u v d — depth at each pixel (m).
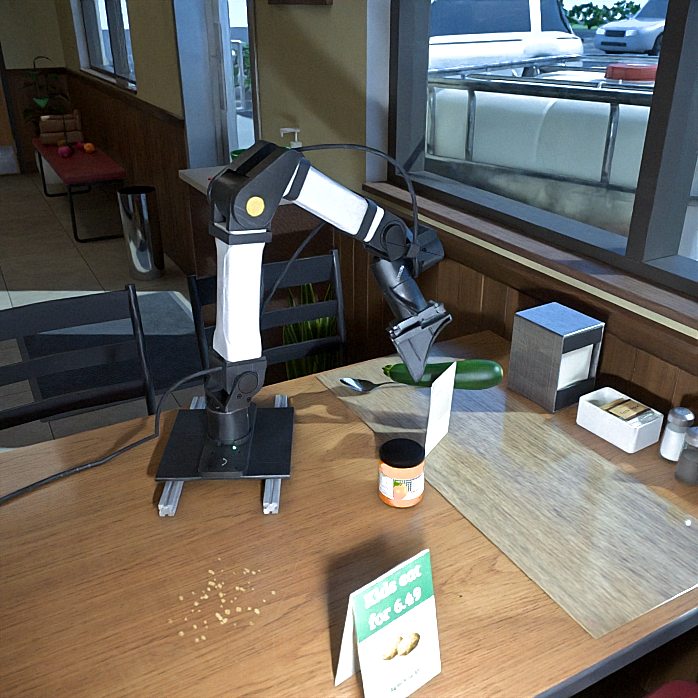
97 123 5.473
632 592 0.868
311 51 2.177
